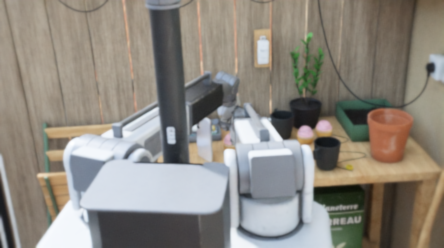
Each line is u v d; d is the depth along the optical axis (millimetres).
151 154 1246
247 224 1129
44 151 2154
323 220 1170
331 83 2195
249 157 1069
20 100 2127
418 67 2099
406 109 2236
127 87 2137
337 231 2292
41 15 2003
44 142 2154
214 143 2065
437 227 2045
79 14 2011
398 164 1873
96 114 2173
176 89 961
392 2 2081
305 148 1111
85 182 1122
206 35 2076
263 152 1076
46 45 2048
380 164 1876
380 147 1863
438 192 1769
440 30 1910
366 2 2073
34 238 2381
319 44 2125
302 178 1083
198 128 1926
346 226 2287
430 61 1908
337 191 2232
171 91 959
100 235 873
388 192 2424
